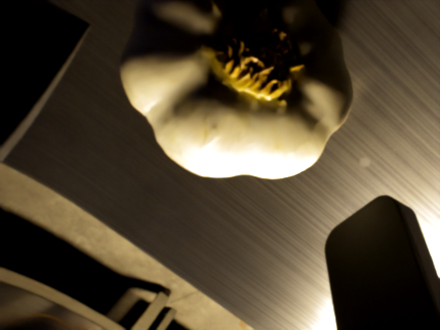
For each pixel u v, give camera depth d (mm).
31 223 1252
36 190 1196
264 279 137
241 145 75
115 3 102
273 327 147
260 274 136
